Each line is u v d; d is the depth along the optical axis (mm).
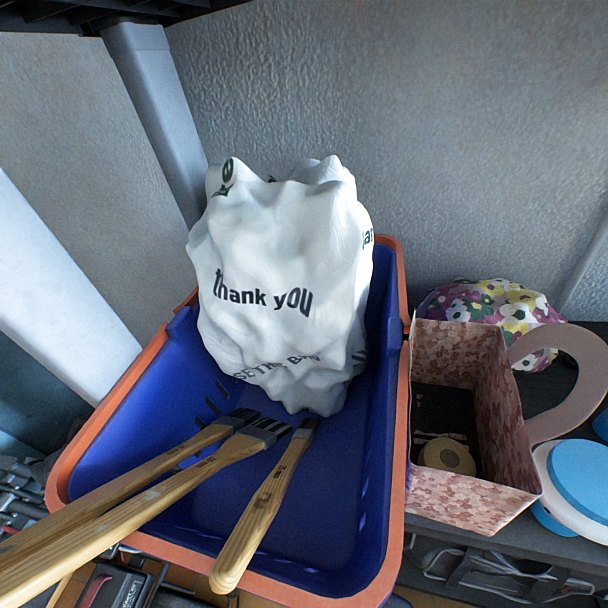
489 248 522
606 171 409
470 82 381
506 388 329
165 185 586
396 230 539
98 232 712
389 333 313
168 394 376
